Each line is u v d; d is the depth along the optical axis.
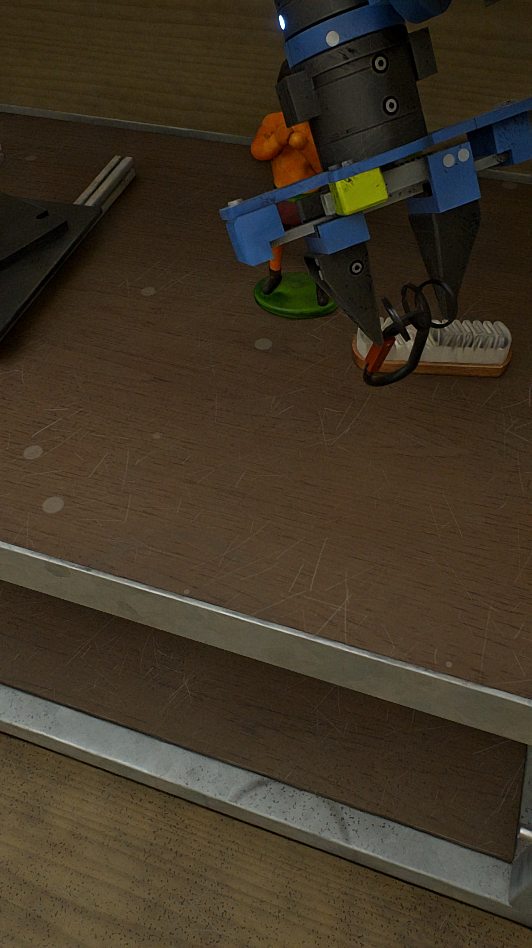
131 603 0.447
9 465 0.506
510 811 0.674
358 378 0.555
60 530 0.468
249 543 0.457
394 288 0.628
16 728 0.753
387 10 0.327
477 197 0.368
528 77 0.827
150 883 0.827
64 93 1.035
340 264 0.375
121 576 0.444
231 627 0.425
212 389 0.551
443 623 0.417
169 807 0.880
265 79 0.927
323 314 0.602
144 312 0.615
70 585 0.457
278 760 0.710
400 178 0.362
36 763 0.918
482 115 0.360
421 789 0.689
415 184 0.375
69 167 0.787
